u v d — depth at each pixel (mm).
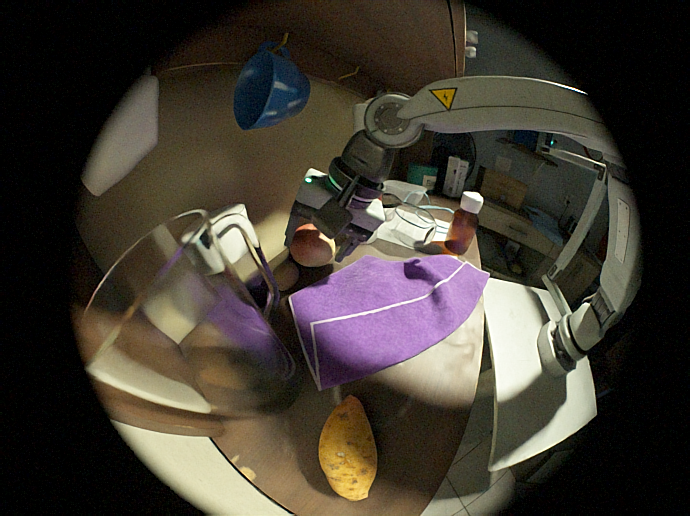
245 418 113
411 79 201
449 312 209
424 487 57
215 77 70
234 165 181
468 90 57
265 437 101
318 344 193
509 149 678
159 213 107
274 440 101
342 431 91
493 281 425
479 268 304
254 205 245
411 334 199
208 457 65
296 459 88
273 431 109
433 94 70
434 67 130
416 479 67
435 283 260
